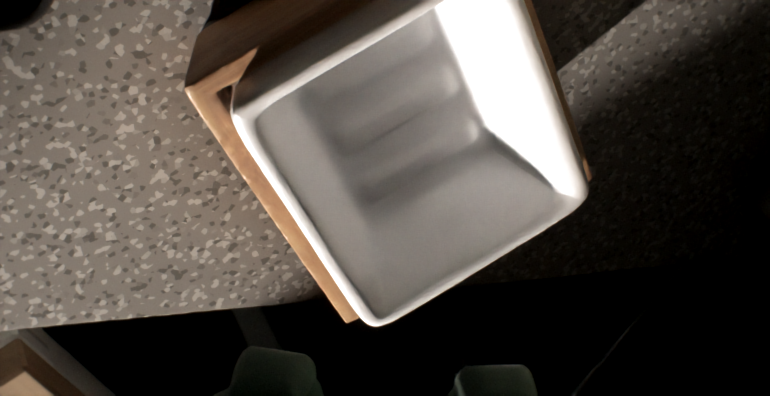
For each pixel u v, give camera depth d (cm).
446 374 202.7
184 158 40.7
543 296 210.9
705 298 185.0
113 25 36.5
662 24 45.5
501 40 36.9
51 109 37.5
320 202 38.2
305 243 40.0
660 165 50.5
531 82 37.7
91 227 40.9
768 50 48.7
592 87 46.1
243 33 35.6
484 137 42.1
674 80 47.6
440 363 204.3
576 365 228.0
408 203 42.5
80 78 37.2
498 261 50.3
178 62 38.2
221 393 25.4
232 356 189.5
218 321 183.5
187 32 37.7
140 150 39.7
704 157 51.3
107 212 40.8
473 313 206.2
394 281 41.9
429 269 41.9
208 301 45.2
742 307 190.6
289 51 34.8
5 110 36.9
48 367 45.9
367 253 41.6
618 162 49.4
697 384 199.8
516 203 42.0
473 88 40.2
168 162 40.5
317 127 39.0
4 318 41.9
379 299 41.6
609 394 191.3
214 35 36.5
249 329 107.6
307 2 35.1
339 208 39.9
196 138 40.3
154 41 37.4
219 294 45.2
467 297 203.0
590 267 53.0
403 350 205.1
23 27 32.9
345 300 42.5
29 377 44.1
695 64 47.5
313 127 38.8
